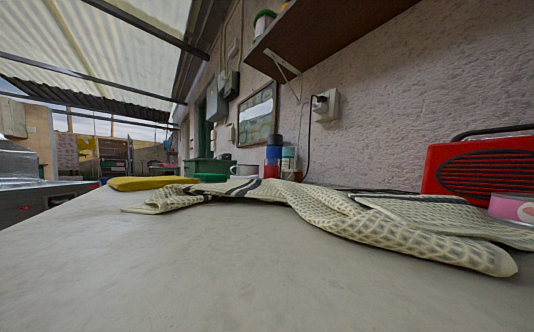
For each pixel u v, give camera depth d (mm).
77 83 1857
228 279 63
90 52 1421
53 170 2291
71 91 2033
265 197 183
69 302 51
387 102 370
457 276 69
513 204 144
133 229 108
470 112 275
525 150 176
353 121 434
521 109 237
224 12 1101
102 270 66
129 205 170
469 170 210
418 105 328
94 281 60
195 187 201
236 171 1046
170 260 74
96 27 1183
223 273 66
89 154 4997
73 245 85
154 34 1183
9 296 52
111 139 5288
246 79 908
